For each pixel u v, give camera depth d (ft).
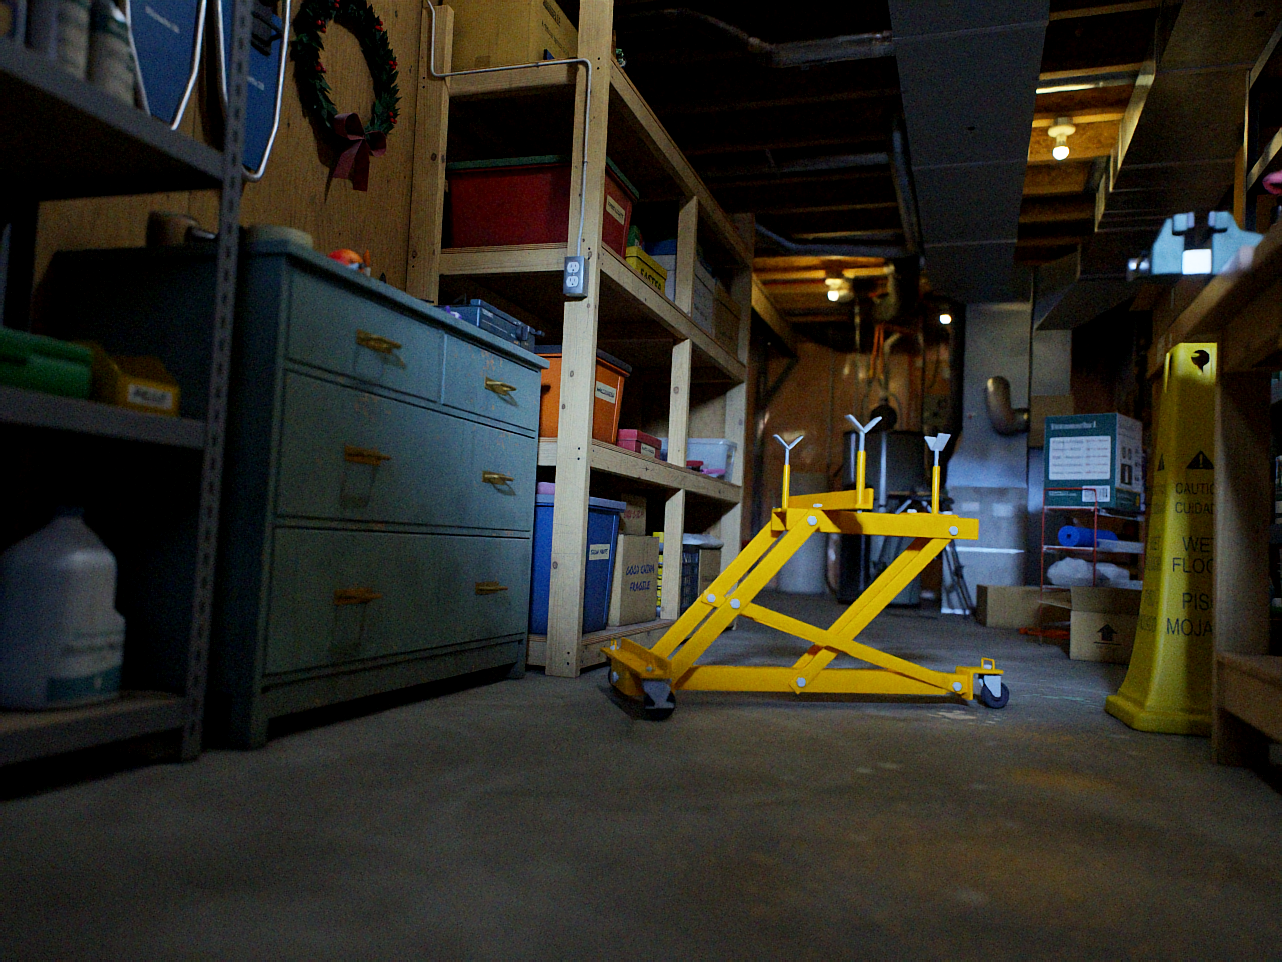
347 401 6.196
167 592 5.702
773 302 26.917
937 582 29.038
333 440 6.072
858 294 25.552
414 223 9.759
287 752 5.479
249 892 3.380
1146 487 17.072
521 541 8.631
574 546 9.000
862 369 30.136
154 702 4.994
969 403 22.969
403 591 6.862
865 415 29.779
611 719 6.930
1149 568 8.164
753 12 13.659
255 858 3.724
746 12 13.691
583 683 8.607
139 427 4.807
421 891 3.452
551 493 9.647
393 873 3.621
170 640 5.671
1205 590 7.730
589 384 9.069
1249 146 9.731
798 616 18.735
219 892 3.370
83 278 6.057
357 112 8.940
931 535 8.118
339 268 6.006
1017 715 8.028
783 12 13.527
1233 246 6.078
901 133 15.246
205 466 5.208
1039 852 4.271
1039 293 22.505
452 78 9.885
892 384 29.811
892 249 20.457
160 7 6.646
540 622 9.407
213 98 7.287
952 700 8.680
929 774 5.685
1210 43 11.504
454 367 7.447
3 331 4.252
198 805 4.388
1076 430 14.817
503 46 9.888
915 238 19.294
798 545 7.689
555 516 9.078
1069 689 9.865
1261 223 13.297
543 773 5.248
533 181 9.694
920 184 16.129
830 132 16.392
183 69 6.822
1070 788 5.525
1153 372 15.392
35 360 4.385
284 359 5.644
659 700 6.998
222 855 3.743
